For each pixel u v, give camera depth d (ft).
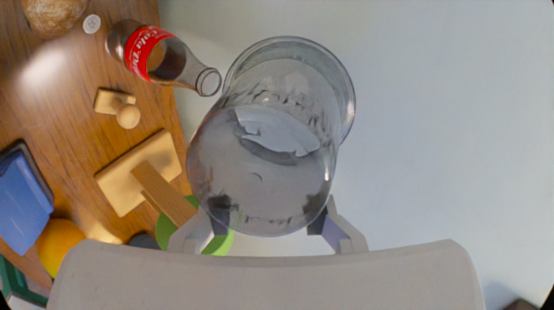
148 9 1.082
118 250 0.347
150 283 0.310
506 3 0.369
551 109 0.386
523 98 0.443
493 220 0.642
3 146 0.720
